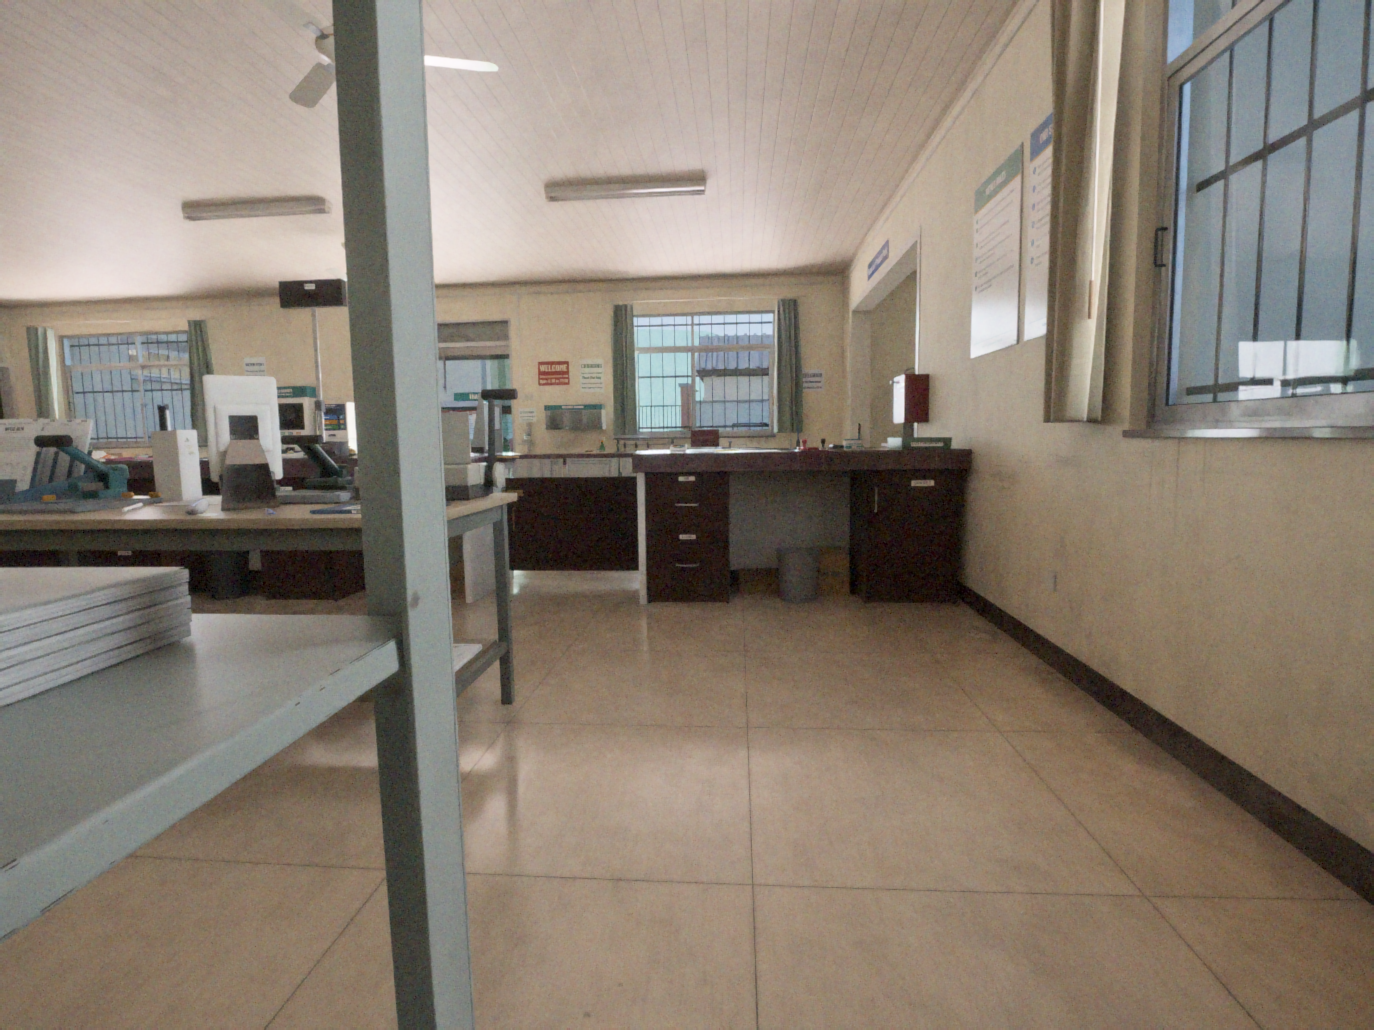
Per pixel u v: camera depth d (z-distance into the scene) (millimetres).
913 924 1321
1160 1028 1070
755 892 1425
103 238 6202
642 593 3929
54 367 8959
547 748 2110
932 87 3774
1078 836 1597
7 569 237
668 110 4009
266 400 2012
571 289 8388
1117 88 2238
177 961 1244
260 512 1827
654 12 3069
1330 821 1440
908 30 3230
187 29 3100
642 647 3117
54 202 5249
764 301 8216
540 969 1223
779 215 5972
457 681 2037
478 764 2011
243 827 1688
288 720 177
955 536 3752
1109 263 2309
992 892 1408
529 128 4210
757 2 3007
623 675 2752
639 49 3365
